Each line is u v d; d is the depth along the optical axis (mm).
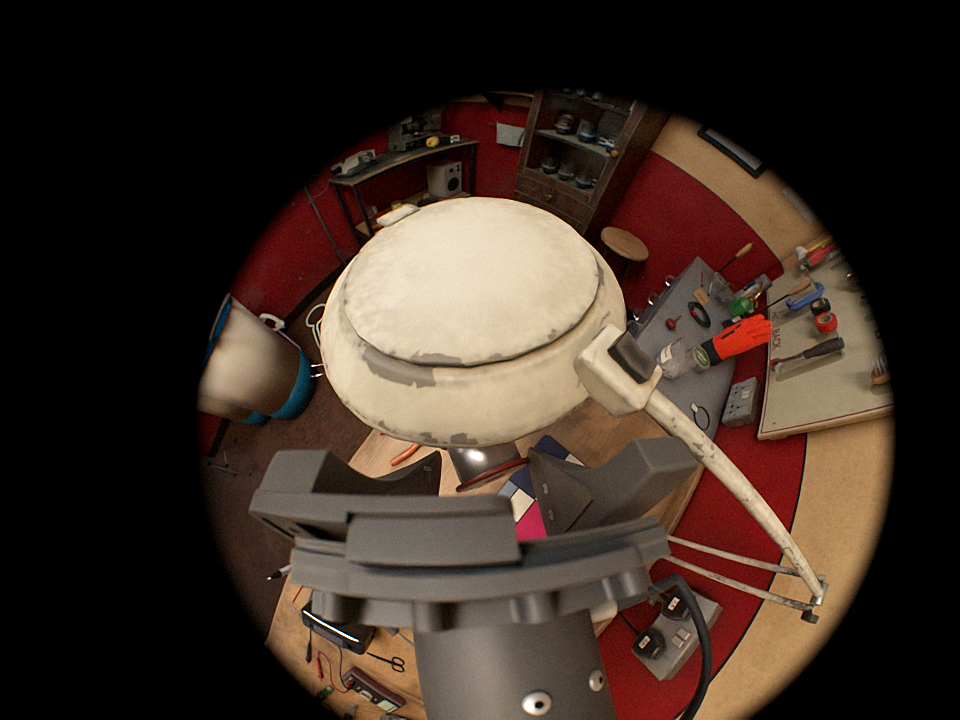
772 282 535
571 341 92
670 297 576
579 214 871
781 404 324
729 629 186
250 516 745
